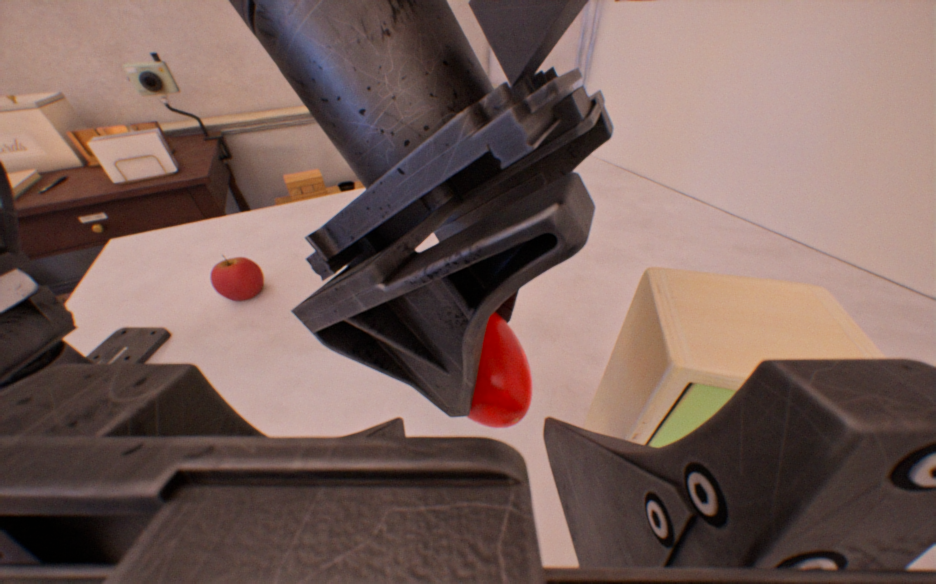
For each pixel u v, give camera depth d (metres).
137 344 0.407
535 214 0.059
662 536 0.058
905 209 0.436
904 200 0.435
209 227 0.653
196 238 0.621
